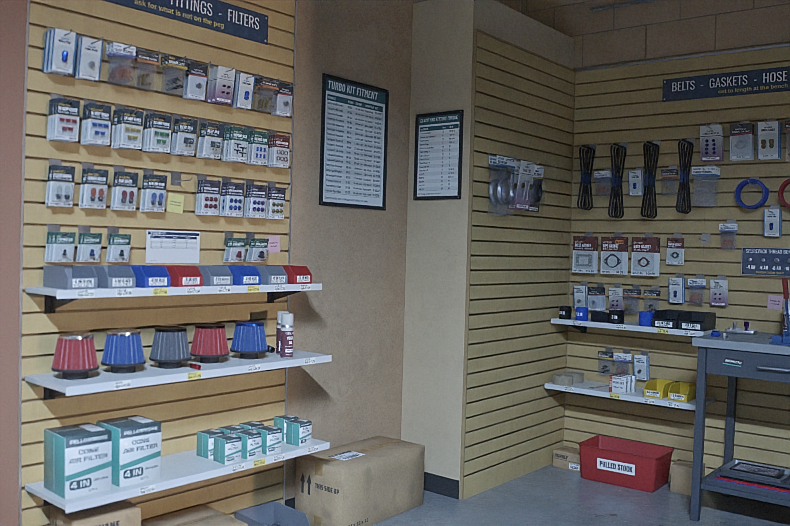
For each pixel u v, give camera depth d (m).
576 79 4.769
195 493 3.200
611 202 4.625
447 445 4.052
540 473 4.510
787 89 3.983
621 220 4.598
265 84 3.308
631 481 4.237
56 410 2.726
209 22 3.162
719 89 4.209
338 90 3.782
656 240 4.387
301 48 3.591
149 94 2.969
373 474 3.588
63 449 2.504
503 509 3.863
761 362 3.523
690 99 4.313
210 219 3.213
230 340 3.321
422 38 4.157
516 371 4.362
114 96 2.856
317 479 3.525
